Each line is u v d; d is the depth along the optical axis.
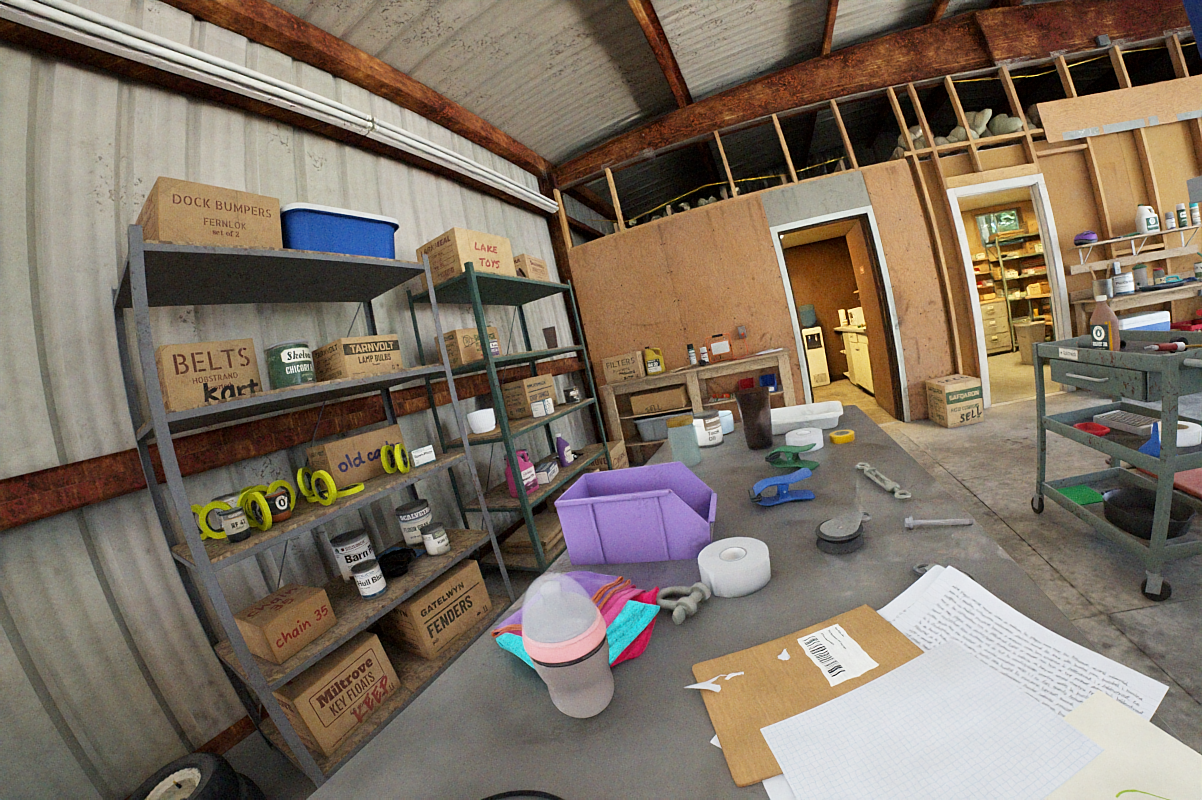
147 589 0.995
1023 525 1.342
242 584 1.334
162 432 0.746
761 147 5.403
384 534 2.083
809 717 0.260
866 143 5.522
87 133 0.878
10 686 0.554
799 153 5.840
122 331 0.932
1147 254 1.995
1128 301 1.908
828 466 0.805
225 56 1.360
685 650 0.397
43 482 0.759
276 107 1.582
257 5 1.365
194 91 1.227
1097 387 0.933
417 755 0.297
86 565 0.831
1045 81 3.023
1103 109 1.925
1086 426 1.101
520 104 3.293
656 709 0.323
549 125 3.770
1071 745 0.142
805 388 3.655
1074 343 1.178
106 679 0.783
